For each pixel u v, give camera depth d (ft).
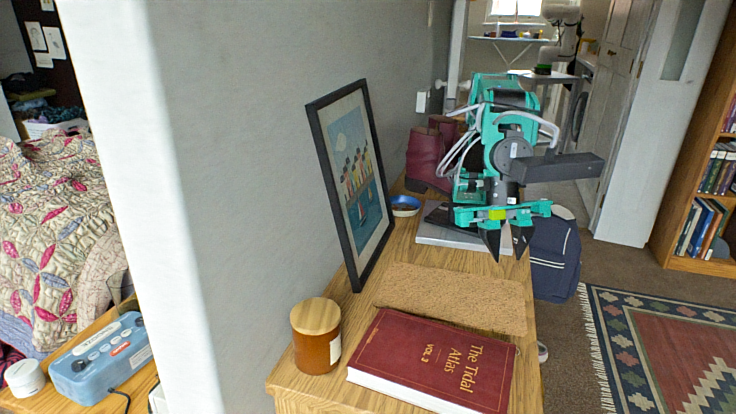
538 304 6.674
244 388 2.089
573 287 6.496
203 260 1.623
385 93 3.951
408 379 1.981
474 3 21.916
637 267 7.688
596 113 9.923
